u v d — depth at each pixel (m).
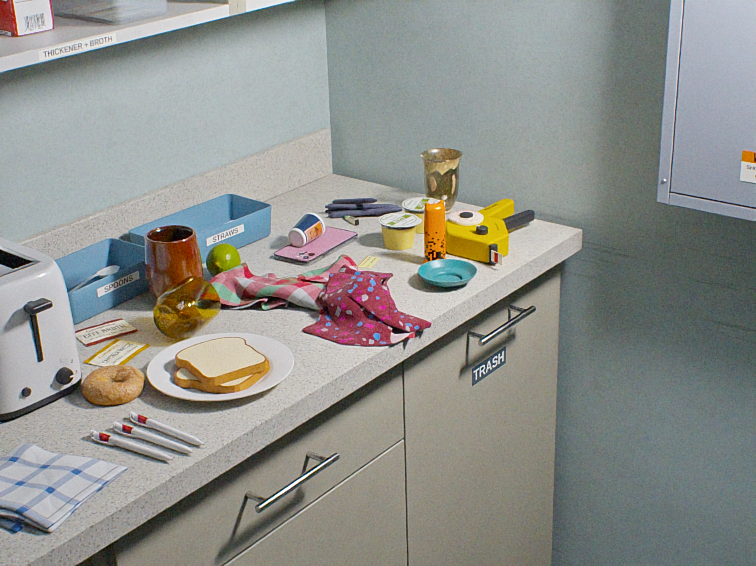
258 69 2.371
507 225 2.214
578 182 2.248
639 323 2.269
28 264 1.660
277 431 1.660
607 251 2.259
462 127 2.370
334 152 2.602
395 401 1.951
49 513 1.431
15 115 1.953
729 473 2.258
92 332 1.895
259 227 2.230
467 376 2.115
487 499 2.278
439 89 2.373
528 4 2.188
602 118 2.172
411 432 2.011
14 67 1.562
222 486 1.656
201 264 1.973
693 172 1.987
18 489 1.477
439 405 2.063
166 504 1.515
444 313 1.932
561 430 2.471
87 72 2.046
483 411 2.189
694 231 2.134
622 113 2.144
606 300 2.297
